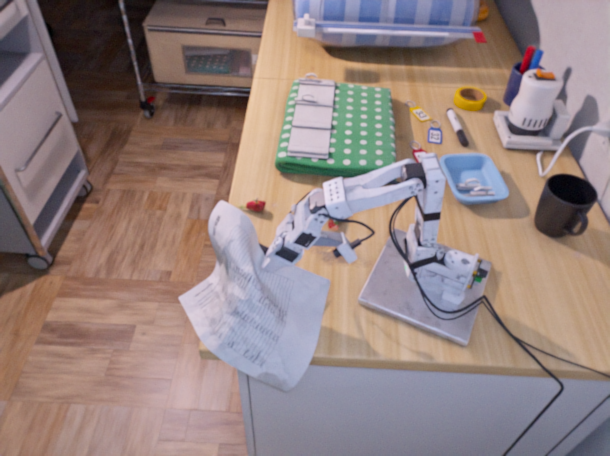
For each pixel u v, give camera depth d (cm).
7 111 147.9
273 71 135.2
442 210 100.9
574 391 87.0
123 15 205.1
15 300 170.9
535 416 94.8
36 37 160.2
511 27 157.8
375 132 110.5
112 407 146.9
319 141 107.4
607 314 85.0
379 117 114.6
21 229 164.5
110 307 170.1
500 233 97.0
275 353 76.8
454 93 130.6
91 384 151.5
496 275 90.0
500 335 81.5
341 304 84.6
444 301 82.8
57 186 192.9
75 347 159.6
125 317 167.7
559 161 112.7
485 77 136.5
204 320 81.5
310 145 106.4
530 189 106.0
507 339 81.1
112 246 188.5
